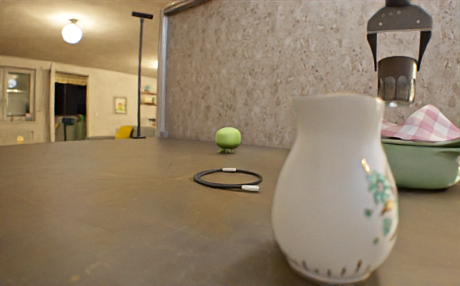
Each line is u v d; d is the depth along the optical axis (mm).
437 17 699
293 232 149
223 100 1229
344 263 134
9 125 4441
